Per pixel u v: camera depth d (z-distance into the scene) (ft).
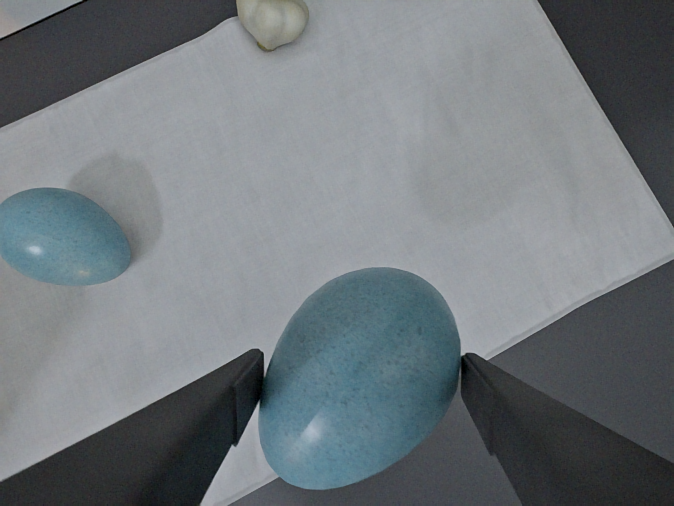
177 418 0.299
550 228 0.959
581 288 0.942
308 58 0.997
